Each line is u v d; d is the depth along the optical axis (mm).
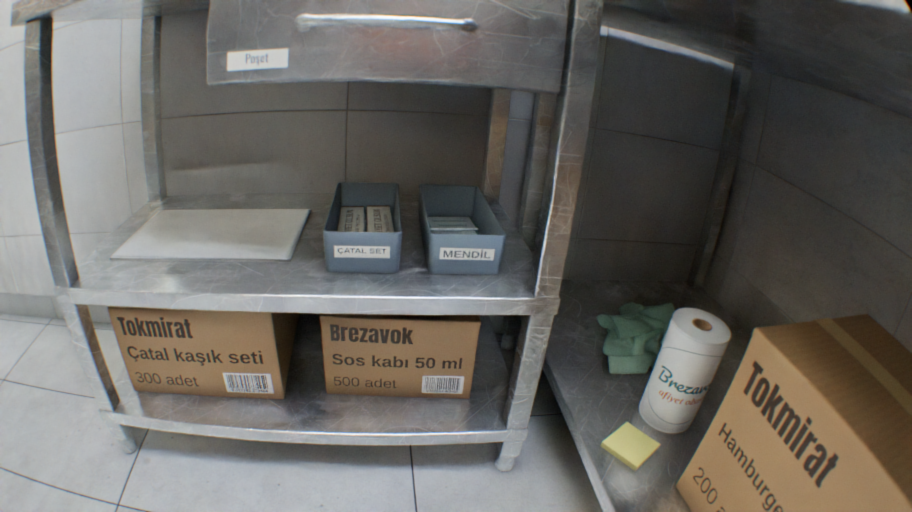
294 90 984
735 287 1164
